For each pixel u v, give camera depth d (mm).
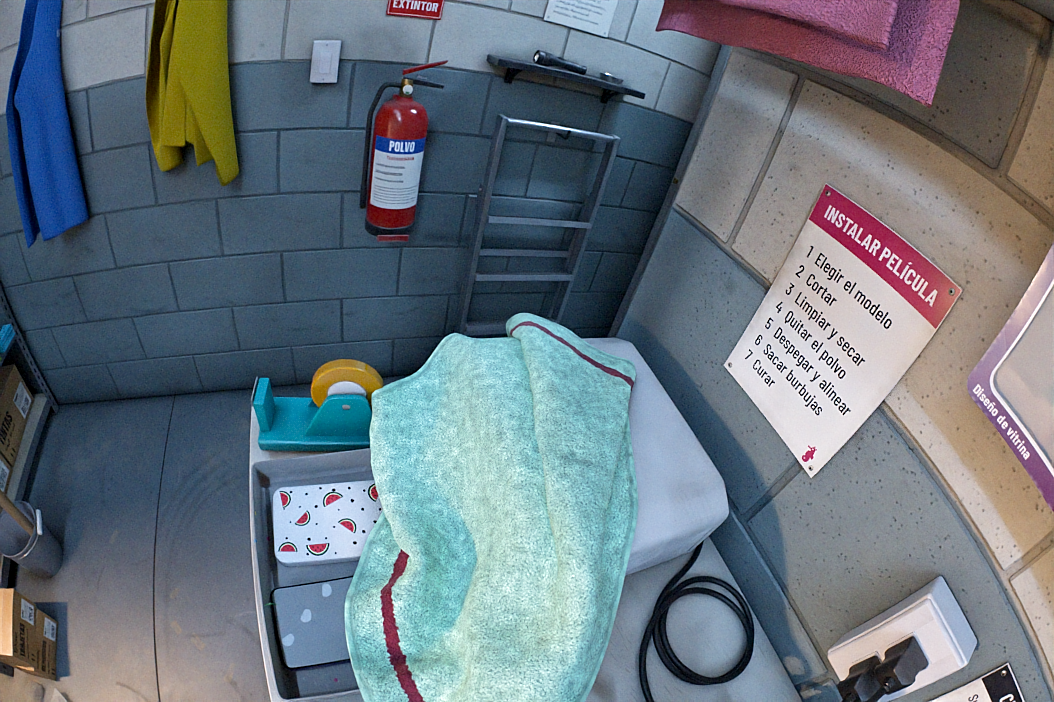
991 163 163
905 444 258
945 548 214
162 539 1046
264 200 1141
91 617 759
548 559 308
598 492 318
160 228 1035
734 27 201
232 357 1458
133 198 931
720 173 409
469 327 1655
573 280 1701
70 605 744
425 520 369
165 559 1006
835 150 285
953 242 207
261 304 1375
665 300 512
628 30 1140
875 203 262
